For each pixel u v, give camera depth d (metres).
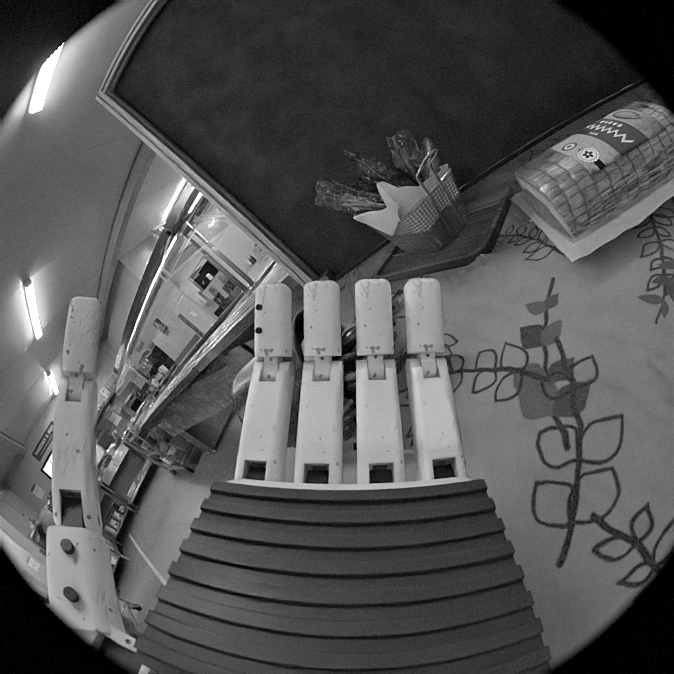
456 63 0.313
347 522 0.057
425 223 0.306
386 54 0.329
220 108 0.426
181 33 0.304
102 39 0.613
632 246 0.130
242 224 0.561
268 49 0.341
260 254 6.157
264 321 0.113
